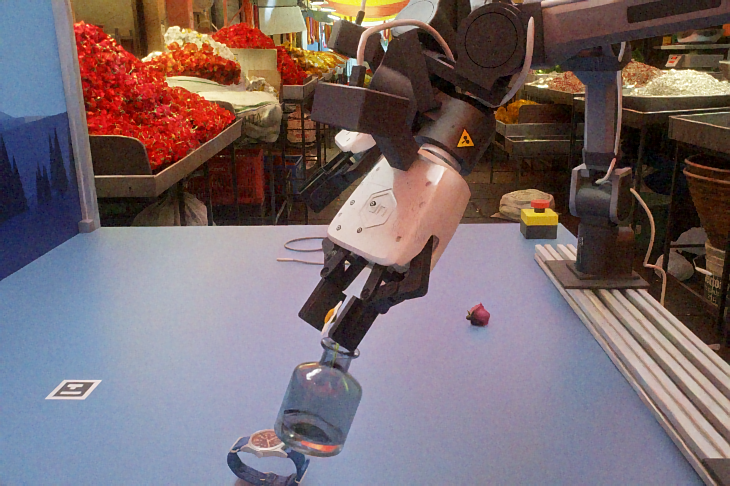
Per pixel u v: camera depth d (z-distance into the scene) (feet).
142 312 3.591
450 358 3.000
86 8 21.555
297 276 4.125
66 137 5.017
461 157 1.866
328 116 1.700
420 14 2.336
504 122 17.839
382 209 1.847
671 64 16.834
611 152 3.436
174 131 9.410
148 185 6.959
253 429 2.461
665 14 1.616
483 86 1.799
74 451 2.349
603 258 3.625
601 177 19.650
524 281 3.976
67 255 4.631
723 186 8.927
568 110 17.355
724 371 2.658
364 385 2.770
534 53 1.744
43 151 4.675
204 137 10.406
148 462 2.276
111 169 6.950
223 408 2.610
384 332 3.286
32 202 4.521
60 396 2.724
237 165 12.976
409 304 3.643
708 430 2.239
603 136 3.430
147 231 5.223
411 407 2.595
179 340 3.233
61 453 2.339
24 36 4.450
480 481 2.148
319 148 20.201
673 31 1.636
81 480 2.189
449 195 1.790
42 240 4.648
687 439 2.235
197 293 3.860
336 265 1.915
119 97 8.382
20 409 2.633
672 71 12.731
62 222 4.940
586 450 2.306
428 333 3.267
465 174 1.970
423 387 2.746
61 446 2.380
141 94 9.295
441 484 2.136
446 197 1.784
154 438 2.416
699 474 2.156
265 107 12.013
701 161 10.142
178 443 2.383
